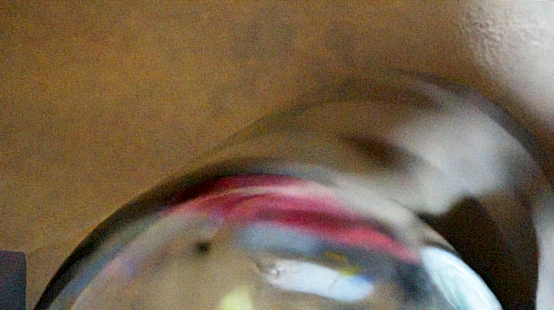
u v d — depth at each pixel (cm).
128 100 17.0
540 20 15.6
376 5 16.0
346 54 16.2
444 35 15.9
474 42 15.8
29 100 17.3
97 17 16.9
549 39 15.6
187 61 16.7
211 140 16.8
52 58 17.1
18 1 17.1
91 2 16.9
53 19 17.0
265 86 16.5
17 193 17.6
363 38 16.1
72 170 17.3
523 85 15.8
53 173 17.4
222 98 16.7
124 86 17.0
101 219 17.4
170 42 16.7
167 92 16.8
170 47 16.7
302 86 16.4
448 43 15.9
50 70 17.2
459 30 15.8
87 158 17.3
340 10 16.1
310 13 16.2
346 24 16.1
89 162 17.3
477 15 15.7
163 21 16.7
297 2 16.2
